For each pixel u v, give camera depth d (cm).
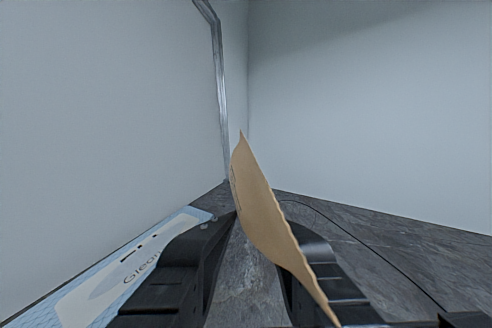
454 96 41.1
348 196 71.5
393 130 51.3
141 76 23.6
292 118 67.9
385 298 18.1
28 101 14.4
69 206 18.6
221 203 42.7
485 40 35.0
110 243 24.1
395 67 44.3
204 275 5.8
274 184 93.9
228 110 58.5
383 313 16.6
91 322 11.9
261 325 15.4
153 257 18.2
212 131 46.7
